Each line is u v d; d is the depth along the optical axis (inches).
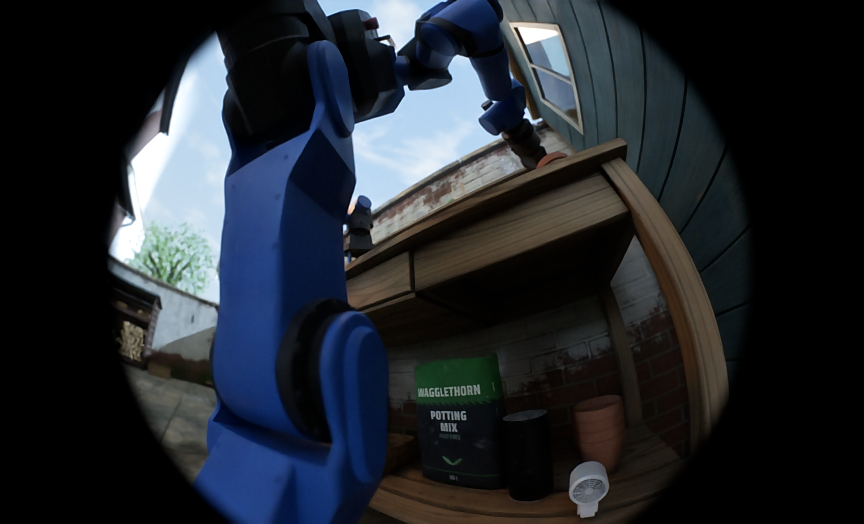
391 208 64.71
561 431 21.53
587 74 14.73
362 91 11.03
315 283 7.11
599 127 20.34
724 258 6.59
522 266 24.22
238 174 6.40
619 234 13.15
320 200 7.82
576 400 22.38
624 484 6.11
